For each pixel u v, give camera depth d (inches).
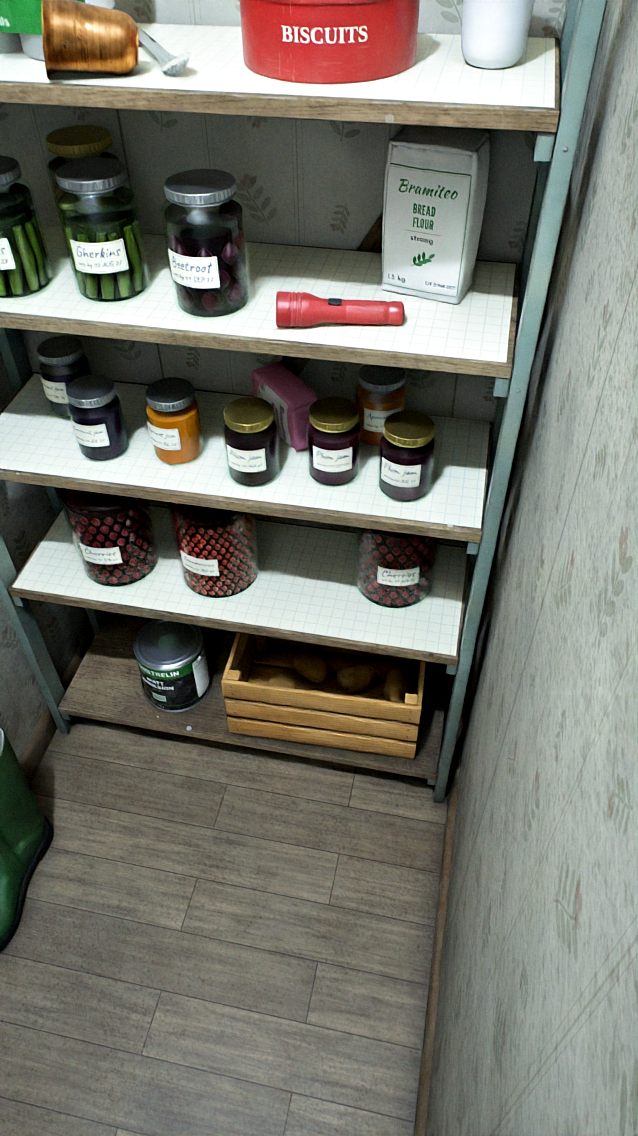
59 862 65.21
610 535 19.32
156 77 34.20
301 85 33.10
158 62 35.87
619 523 18.50
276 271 45.53
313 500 48.34
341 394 55.64
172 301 43.18
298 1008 57.39
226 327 41.14
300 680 71.98
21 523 63.94
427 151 38.01
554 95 31.75
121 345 56.56
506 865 29.66
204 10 40.97
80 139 42.93
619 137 27.12
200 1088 54.02
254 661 73.56
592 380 25.51
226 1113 53.00
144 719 69.68
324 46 32.14
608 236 26.44
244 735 68.41
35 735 70.68
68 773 70.92
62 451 52.08
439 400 54.34
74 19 32.17
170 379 49.46
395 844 65.93
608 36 34.57
